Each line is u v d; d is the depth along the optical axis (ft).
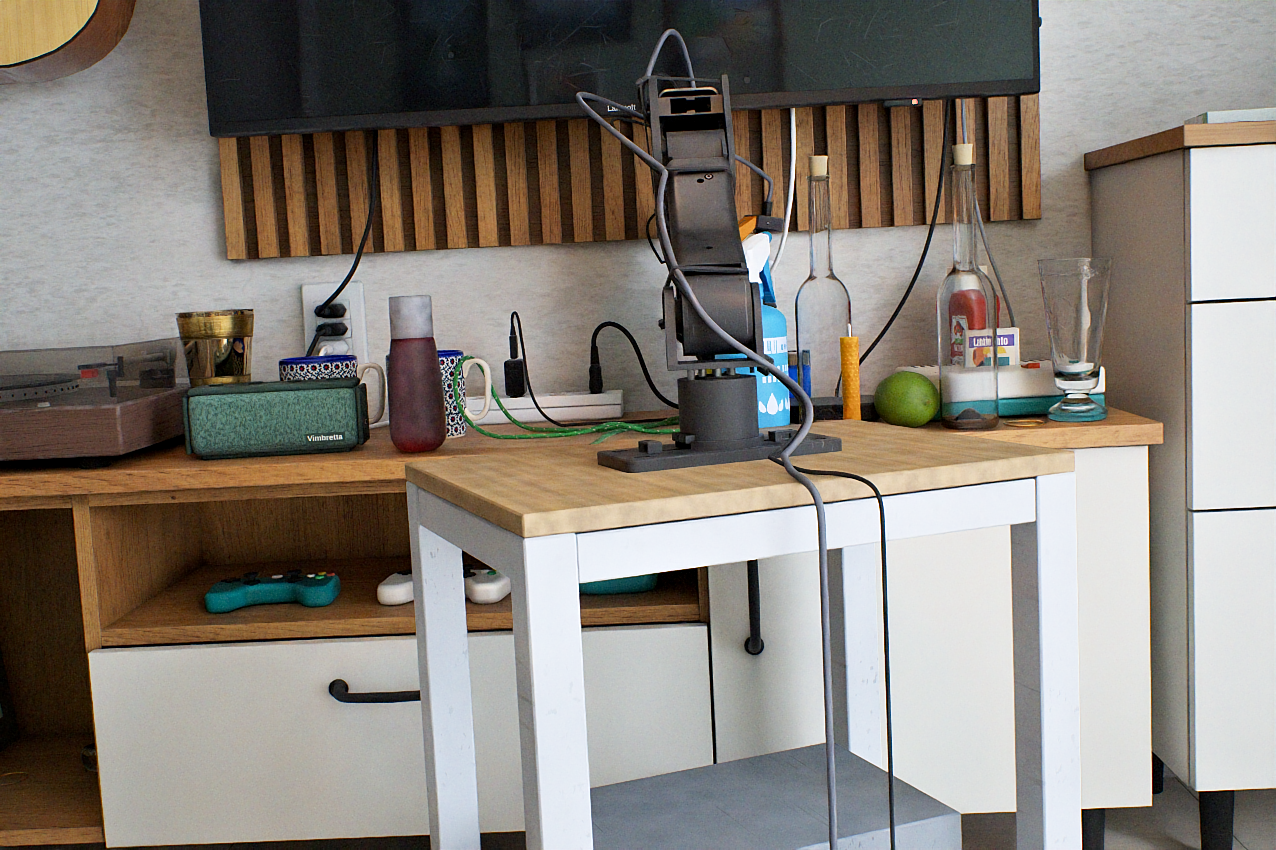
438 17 5.357
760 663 4.910
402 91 5.390
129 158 6.022
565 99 5.380
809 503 3.300
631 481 3.439
